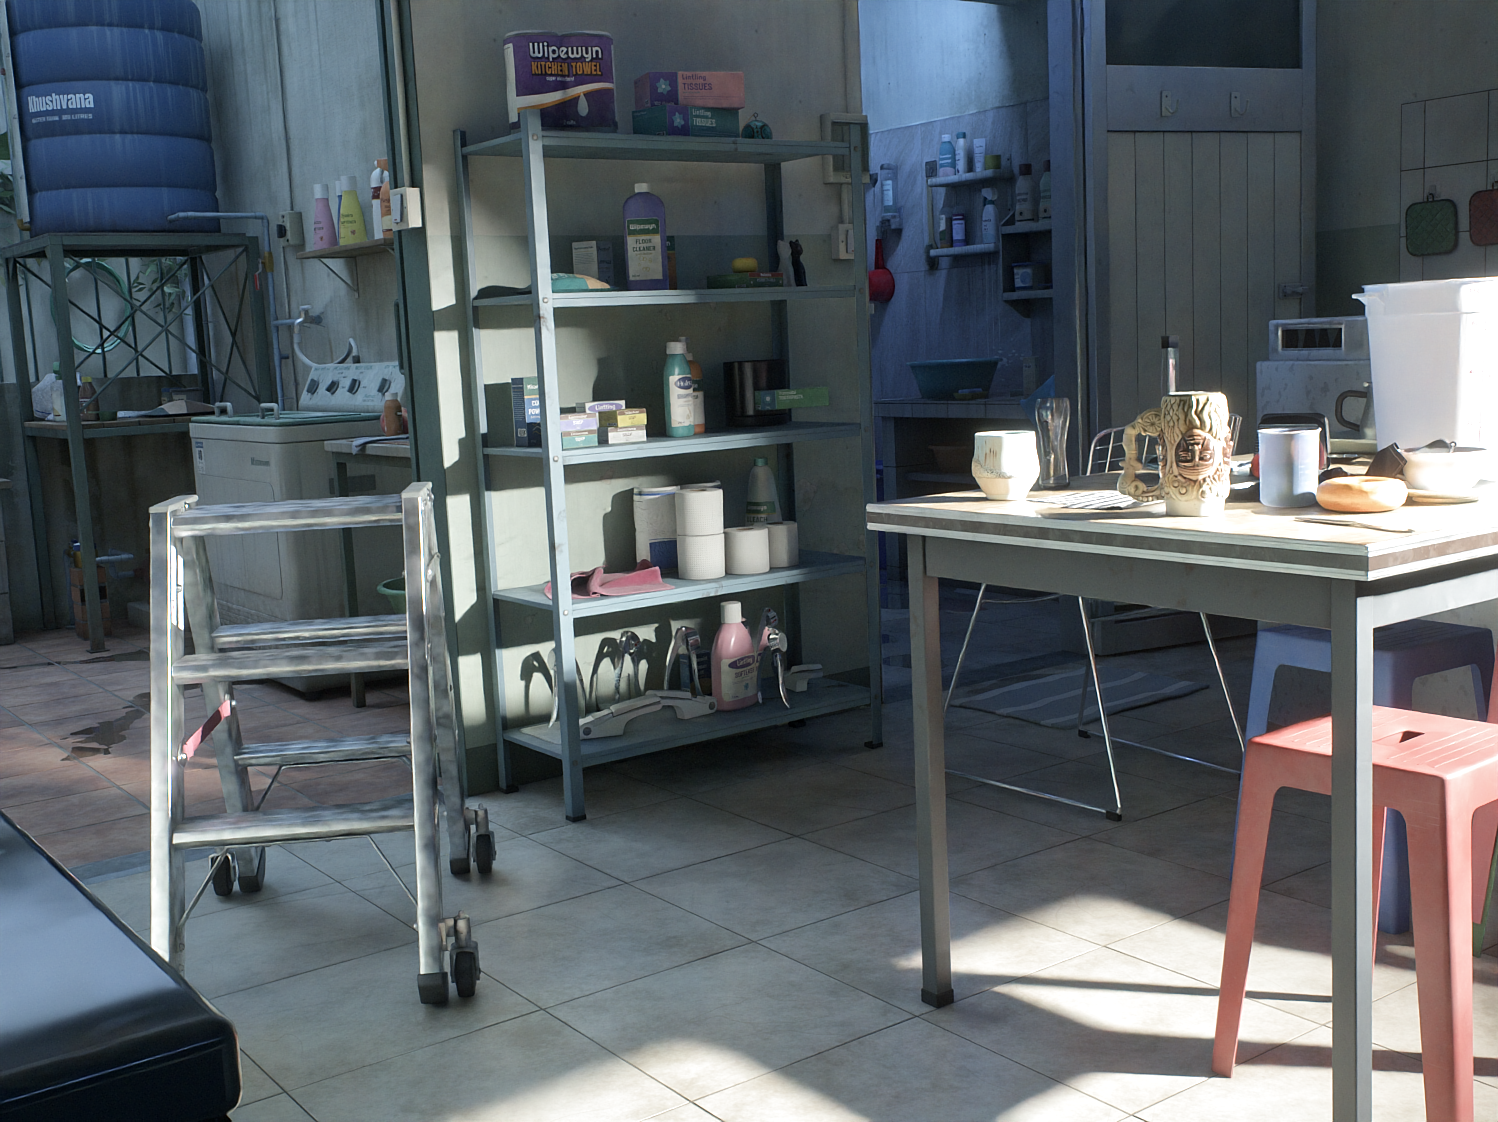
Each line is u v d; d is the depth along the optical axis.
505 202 3.582
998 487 2.261
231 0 5.955
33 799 3.815
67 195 5.688
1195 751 3.738
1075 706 4.187
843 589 4.247
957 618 5.578
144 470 6.507
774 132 3.995
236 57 5.985
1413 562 1.737
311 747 2.963
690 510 3.620
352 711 4.583
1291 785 2.048
